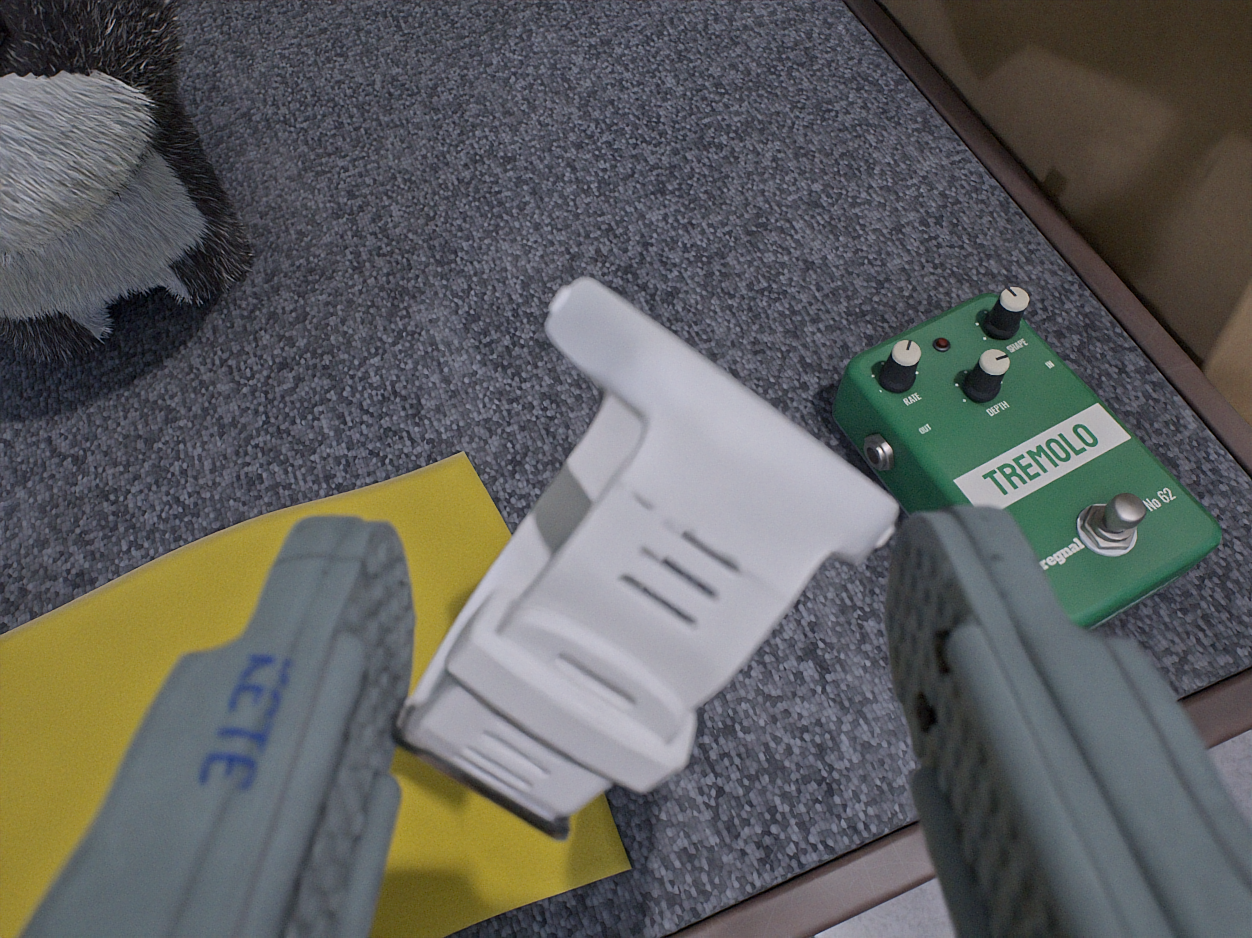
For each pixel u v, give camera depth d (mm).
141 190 313
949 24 408
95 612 312
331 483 333
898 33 435
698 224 384
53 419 353
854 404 311
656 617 87
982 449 287
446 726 101
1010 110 391
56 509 333
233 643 86
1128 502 257
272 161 416
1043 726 77
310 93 437
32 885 271
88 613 312
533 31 451
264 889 66
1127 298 354
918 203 384
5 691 300
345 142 419
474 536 319
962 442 288
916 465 291
